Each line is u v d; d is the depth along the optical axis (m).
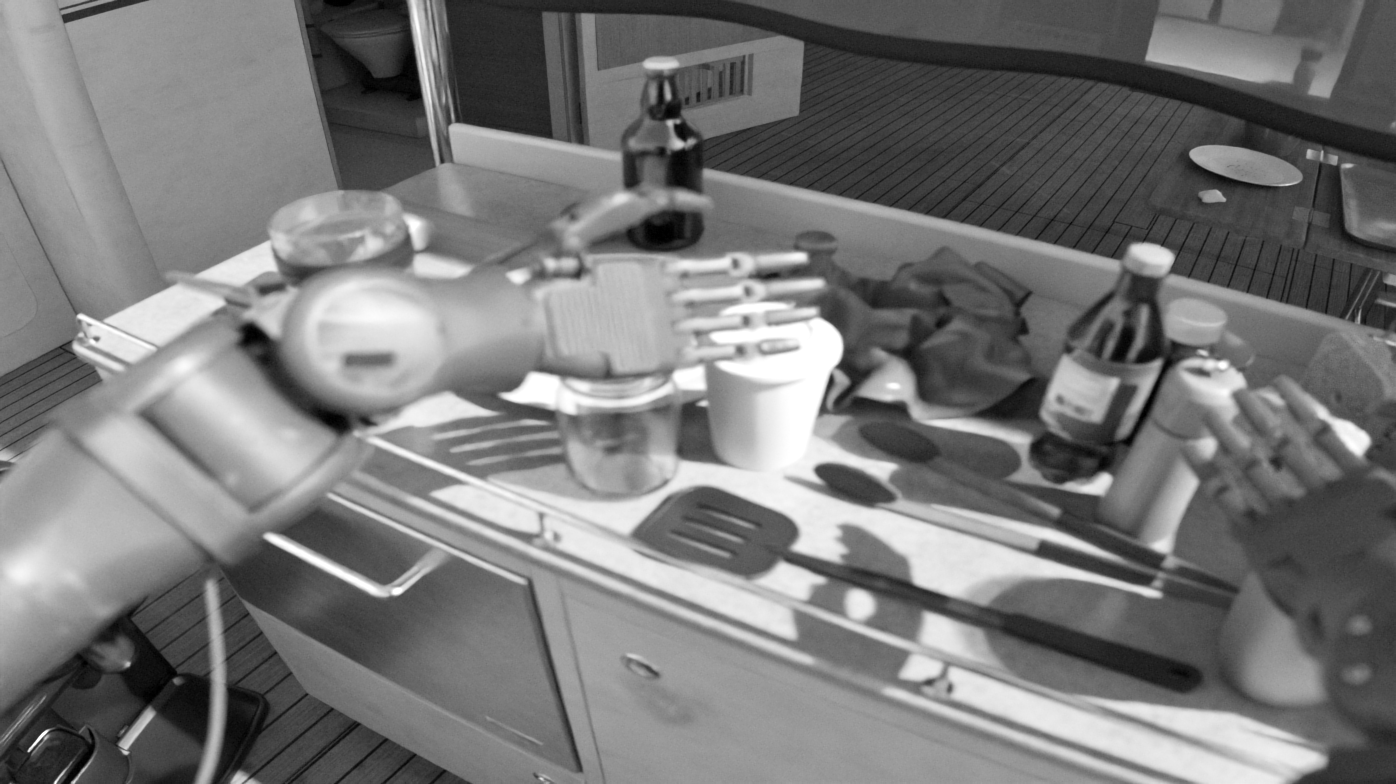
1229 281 2.647
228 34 1.940
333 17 3.662
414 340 0.406
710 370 0.646
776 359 0.621
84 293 2.216
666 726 0.769
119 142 1.848
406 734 1.248
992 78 4.232
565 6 0.989
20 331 2.209
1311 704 0.501
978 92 4.040
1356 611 0.287
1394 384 0.645
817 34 0.871
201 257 2.165
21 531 0.323
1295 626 0.341
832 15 0.845
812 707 0.626
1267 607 0.476
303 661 1.250
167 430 0.361
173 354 0.356
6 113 1.820
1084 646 0.558
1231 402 0.541
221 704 0.398
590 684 0.783
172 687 1.453
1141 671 0.541
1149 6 0.742
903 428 0.702
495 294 0.441
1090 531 0.641
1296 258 2.788
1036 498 0.661
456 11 3.121
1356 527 0.369
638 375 0.522
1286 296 2.583
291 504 0.379
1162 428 0.577
